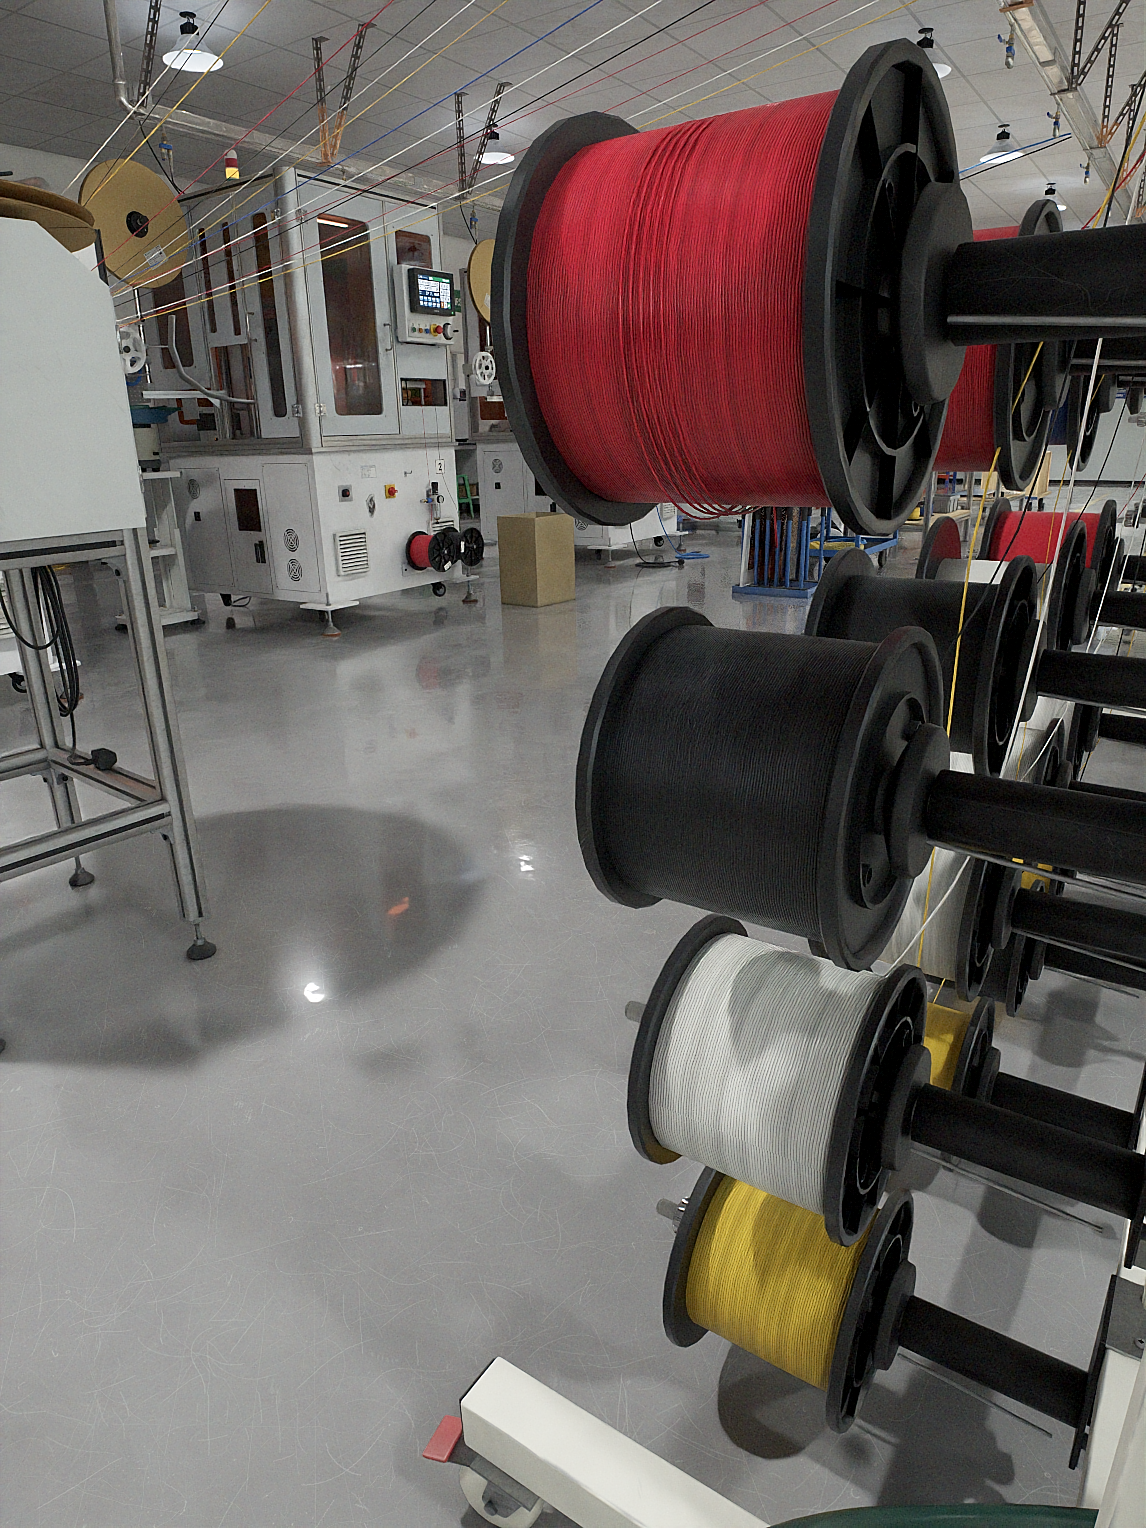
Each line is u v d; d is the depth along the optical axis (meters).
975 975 0.982
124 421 1.386
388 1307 0.983
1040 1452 0.817
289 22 4.954
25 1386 0.902
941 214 0.378
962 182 8.681
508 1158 1.187
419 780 2.507
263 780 2.540
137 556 1.451
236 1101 1.302
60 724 1.862
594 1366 0.914
